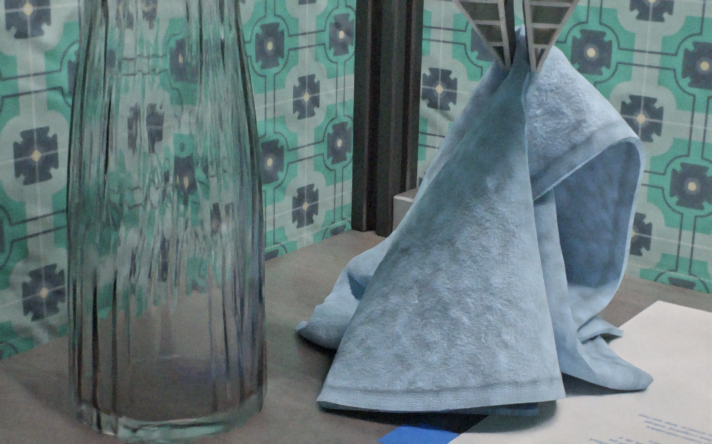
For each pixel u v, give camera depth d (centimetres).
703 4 62.2
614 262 57.4
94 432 47.9
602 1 65.3
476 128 51.2
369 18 70.9
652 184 66.0
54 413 49.4
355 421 49.4
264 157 67.0
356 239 73.3
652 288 66.1
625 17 64.8
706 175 64.2
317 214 72.1
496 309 48.1
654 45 64.2
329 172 72.3
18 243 54.0
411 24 71.4
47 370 53.5
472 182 50.0
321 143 71.1
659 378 54.3
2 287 53.8
